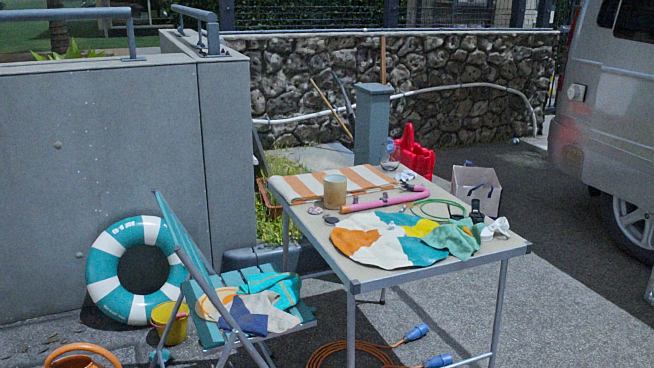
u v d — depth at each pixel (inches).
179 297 69.32
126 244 84.37
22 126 75.84
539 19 193.11
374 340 83.62
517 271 104.81
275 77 154.83
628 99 100.24
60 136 78.79
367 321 88.46
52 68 75.45
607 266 106.86
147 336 83.44
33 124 76.44
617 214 112.45
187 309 82.76
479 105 188.90
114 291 82.73
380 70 163.14
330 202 66.03
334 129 168.99
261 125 157.53
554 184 153.17
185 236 61.36
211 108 88.49
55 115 77.41
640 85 97.39
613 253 112.33
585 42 113.77
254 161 96.10
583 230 123.34
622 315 90.21
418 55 171.74
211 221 96.19
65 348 63.31
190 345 81.61
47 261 84.59
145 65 80.74
